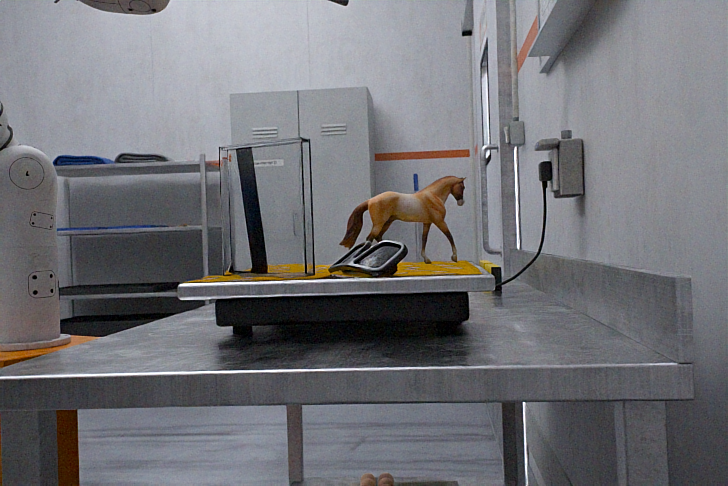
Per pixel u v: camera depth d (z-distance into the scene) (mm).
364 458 3155
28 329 1152
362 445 3353
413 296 982
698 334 882
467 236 5270
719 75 794
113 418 4066
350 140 4815
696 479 910
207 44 5424
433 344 859
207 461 3197
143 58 5468
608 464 1382
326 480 2184
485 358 751
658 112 1006
